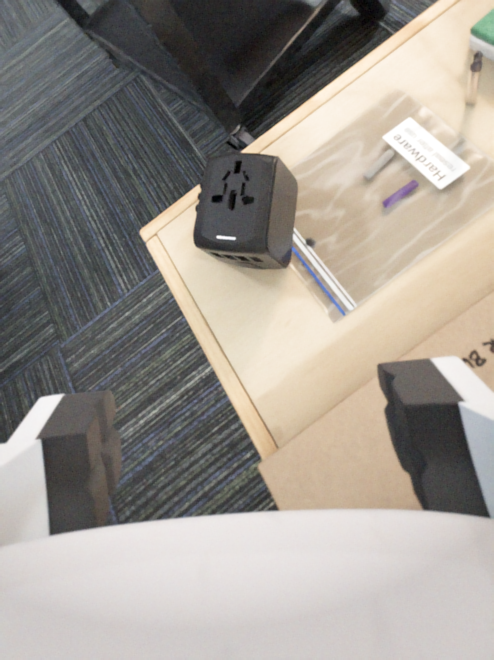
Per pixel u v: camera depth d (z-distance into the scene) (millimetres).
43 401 102
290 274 328
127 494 1109
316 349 303
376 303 301
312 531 51
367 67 375
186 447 1102
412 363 96
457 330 265
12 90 1881
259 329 320
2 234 1580
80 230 1470
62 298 1390
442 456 83
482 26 329
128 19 1514
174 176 1426
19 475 86
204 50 1338
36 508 88
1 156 1742
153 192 1429
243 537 51
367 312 301
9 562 55
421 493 85
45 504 89
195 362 1173
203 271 352
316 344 304
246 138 1255
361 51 1372
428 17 374
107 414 101
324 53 1415
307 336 308
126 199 1455
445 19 367
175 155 1457
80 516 89
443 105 339
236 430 1079
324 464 262
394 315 295
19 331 1397
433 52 359
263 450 291
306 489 261
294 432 289
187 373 1169
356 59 1367
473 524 52
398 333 290
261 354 313
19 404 1300
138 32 1471
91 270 1394
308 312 314
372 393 267
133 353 1241
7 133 1784
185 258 362
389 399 94
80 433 89
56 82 1806
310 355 303
